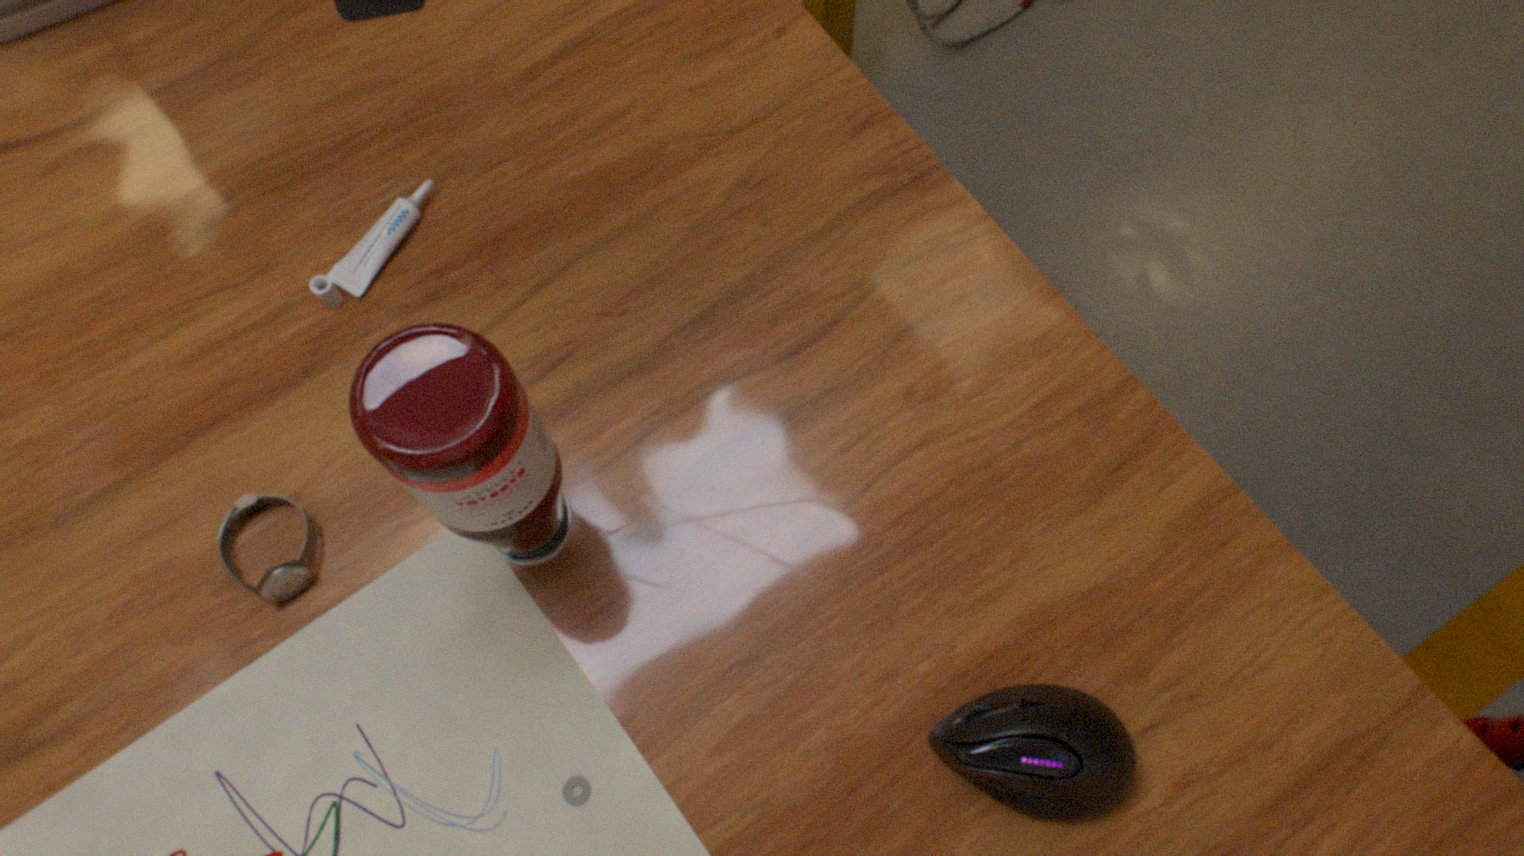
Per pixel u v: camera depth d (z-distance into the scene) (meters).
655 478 0.712
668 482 0.710
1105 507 0.702
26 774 0.649
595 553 0.693
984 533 0.696
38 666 0.671
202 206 0.790
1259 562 0.688
